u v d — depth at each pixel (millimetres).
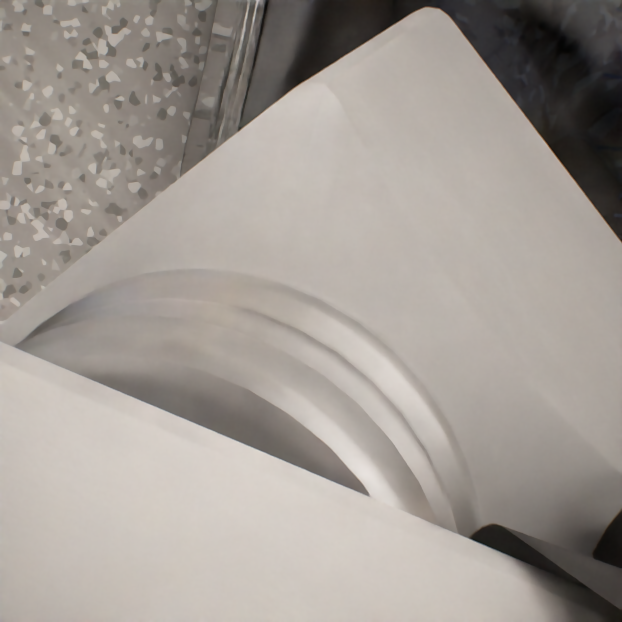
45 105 414
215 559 66
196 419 104
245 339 108
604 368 152
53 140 415
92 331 108
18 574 59
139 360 104
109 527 65
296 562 69
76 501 66
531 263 153
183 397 104
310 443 103
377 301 126
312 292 125
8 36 411
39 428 70
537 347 139
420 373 125
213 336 107
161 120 424
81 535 63
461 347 129
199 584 64
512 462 129
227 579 65
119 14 420
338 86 138
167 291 118
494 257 145
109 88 419
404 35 167
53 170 415
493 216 152
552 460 132
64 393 75
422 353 126
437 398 125
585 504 135
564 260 164
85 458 70
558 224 170
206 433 80
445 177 147
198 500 71
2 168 411
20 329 139
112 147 420
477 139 164
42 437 70
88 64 418
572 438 134
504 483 129
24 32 412
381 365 117
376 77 148
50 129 415
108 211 420
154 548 65
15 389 73
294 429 103
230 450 78
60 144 416
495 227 151
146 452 73
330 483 81
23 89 413
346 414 106
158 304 114
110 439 72
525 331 139
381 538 76
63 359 106
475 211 148
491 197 156
